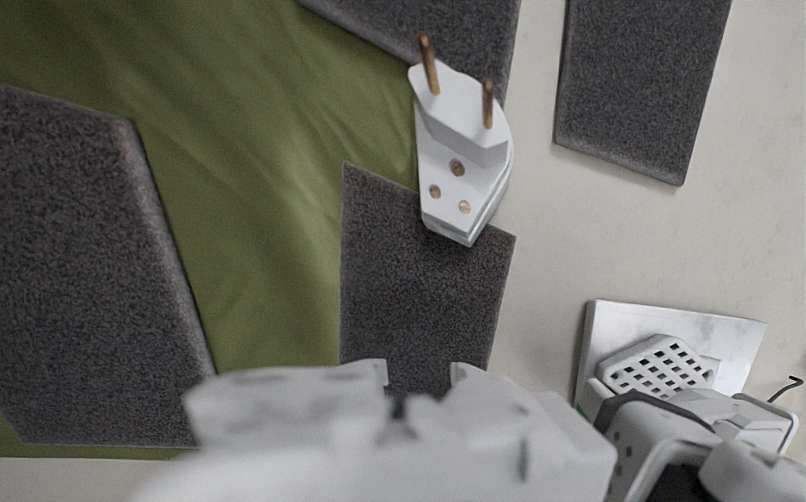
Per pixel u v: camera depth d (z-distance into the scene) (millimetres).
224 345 131
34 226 98
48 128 90
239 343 132
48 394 117
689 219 161
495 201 123
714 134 146
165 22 92
